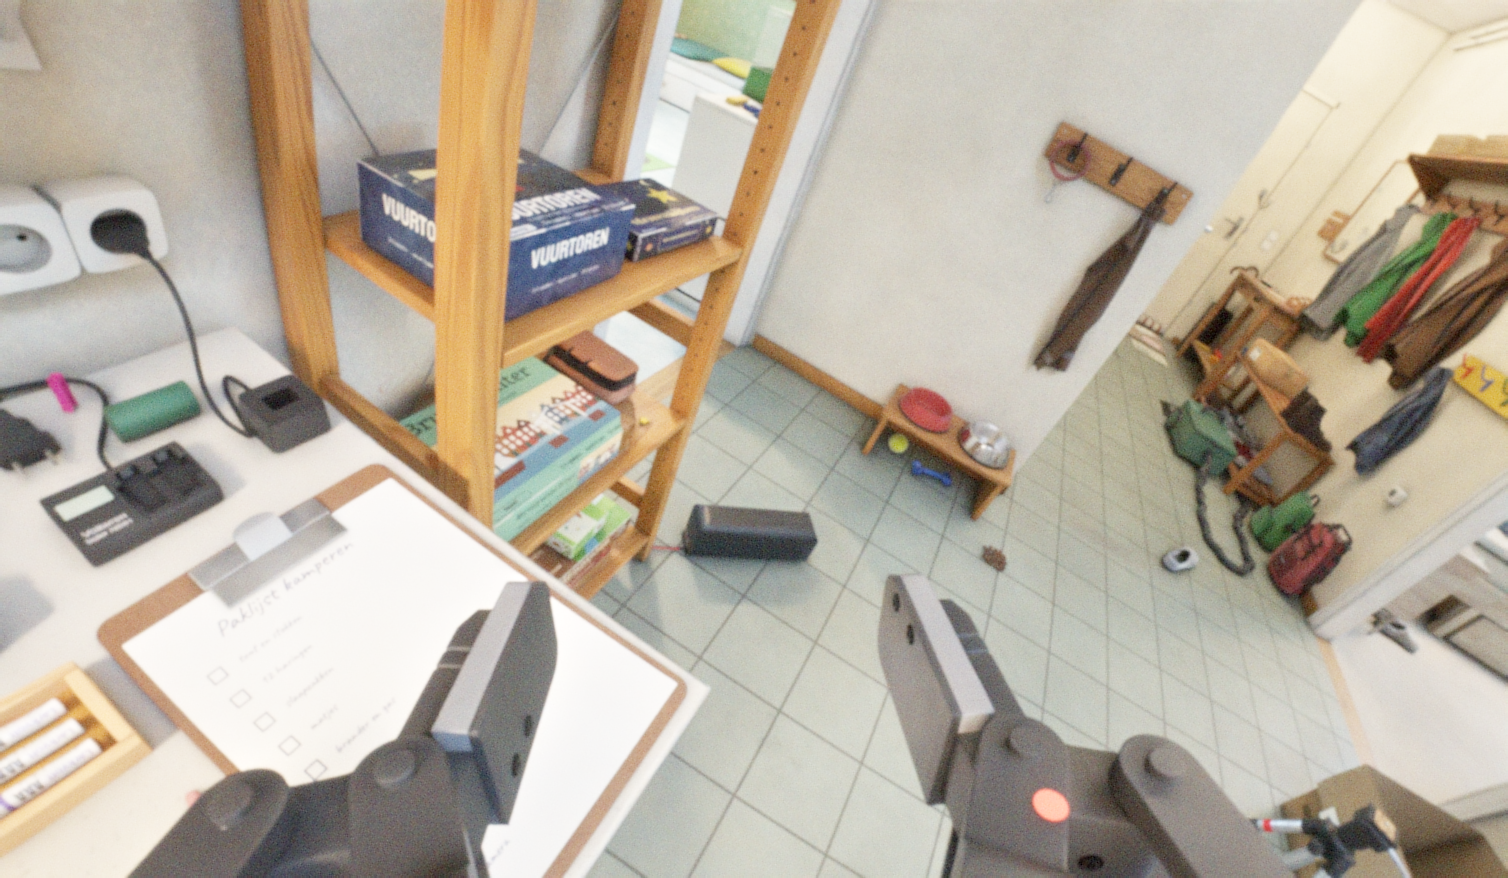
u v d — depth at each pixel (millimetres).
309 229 519
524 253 502
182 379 463
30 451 353
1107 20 1324
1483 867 1144
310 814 64
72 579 320
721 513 1380
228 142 457
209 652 323
